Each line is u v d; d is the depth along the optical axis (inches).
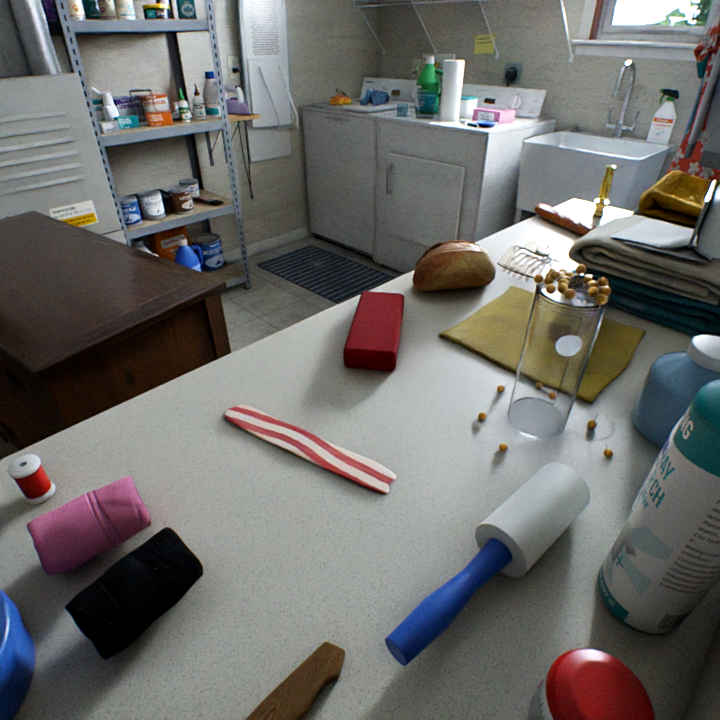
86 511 14.67
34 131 61.33
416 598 14.55
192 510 17.31
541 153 87.83
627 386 23.38
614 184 81.01
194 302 42.20
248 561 15.61
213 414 21.75
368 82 127.18
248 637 13.57
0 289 43.35
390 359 23.83
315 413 21.81
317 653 12.80
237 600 14.49
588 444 20.05
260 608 14.29
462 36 111.64
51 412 39.46
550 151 86.44
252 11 98.78
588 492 16.13
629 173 78.53
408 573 15.25
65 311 39.62
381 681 12.60
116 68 87.95
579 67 96.52
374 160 108.89
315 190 128.60
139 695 12.25
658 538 11.73
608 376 23.73
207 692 12.35
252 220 124.50
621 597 13.40
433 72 99.99
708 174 55.66
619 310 29.95
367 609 14.27
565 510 15.33
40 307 40.27
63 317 38.76
